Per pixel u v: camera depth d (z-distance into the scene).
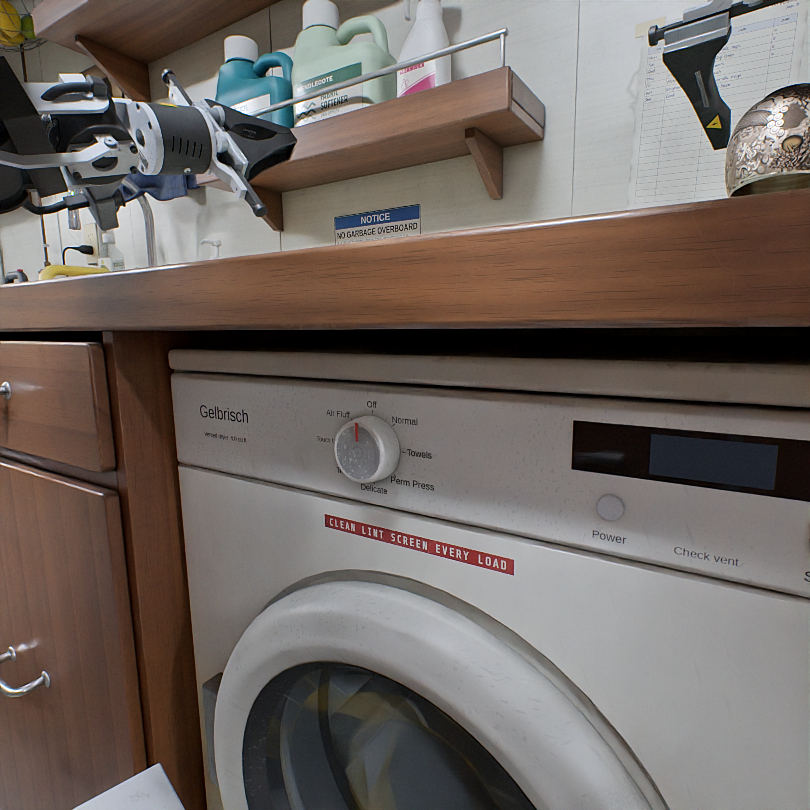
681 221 0.225
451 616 0.381
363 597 0.408
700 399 0.288
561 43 0.832
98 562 0.553
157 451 0.558
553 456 0.334
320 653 0.419
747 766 0.301
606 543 0.323
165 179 1.323
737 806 0.307
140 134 0.449
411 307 0.303
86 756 0.641
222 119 0.483
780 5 0.683
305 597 0.442
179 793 0.615
